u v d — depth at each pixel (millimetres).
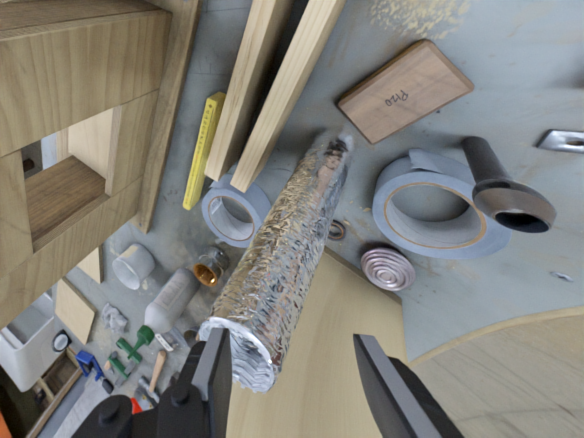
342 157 353
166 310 617
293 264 219
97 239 594
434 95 312
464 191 315
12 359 1842
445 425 92
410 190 385
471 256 336
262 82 417
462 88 298
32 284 478
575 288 352
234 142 435
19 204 374
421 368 1416
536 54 293
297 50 323
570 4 280
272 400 306
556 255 346
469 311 406
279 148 462
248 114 431
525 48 293
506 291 378
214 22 443
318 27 304
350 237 454
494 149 327
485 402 1335
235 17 424
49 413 2782
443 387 1398
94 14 366
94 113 410
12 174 343
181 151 576
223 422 102
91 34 343
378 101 342
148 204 662
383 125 349
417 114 326
